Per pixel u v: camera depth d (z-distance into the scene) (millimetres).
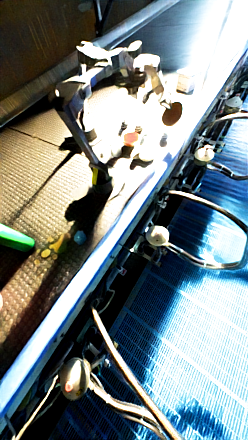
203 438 874
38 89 1449
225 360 1019
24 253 673
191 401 946
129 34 1993
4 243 539
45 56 1409
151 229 778
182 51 1473
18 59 1263
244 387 939
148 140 912
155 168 740
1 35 1123
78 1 1424
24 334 521
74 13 1442
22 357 455
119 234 597
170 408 946
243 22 1587
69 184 837
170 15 2152
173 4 2437
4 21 1104
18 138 1165
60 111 389
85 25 1571
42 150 1037
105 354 721
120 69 536
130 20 1969
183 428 909
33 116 1305
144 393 382
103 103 1220
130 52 541
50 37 1374
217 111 1496
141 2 2014
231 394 934
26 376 438
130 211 639
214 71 1187
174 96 1101
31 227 736
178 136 824
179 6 2314
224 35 1500
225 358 1014
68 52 1556
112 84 1364
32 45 1295
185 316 1162
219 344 1062
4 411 420
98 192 751
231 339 1065
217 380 971
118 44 1890
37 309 553
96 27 1668
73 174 871
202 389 969
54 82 1527
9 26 1135
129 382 394
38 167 953
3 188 909
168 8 2361
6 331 534
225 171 993
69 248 650
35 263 641
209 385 976
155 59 573
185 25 1836
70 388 506
